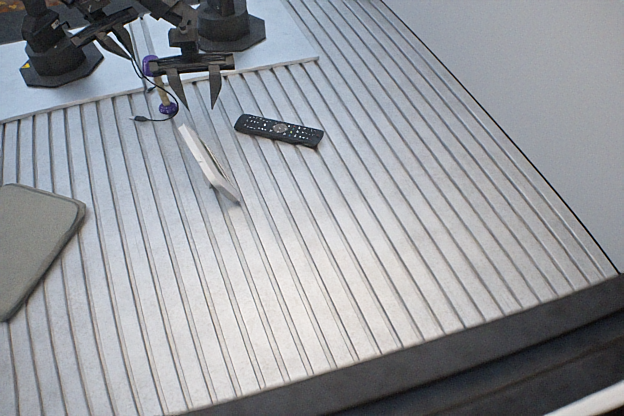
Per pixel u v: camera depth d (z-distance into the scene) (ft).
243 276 2.502
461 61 3.364
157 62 2.596
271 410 0.416
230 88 3.425
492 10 2.797
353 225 2.711
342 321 2.372
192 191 2.823
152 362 2.260
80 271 2.491
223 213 2.780
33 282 2.372
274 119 3.199
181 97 2.632
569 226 2.750
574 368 0.442
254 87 3.383
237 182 2.872
